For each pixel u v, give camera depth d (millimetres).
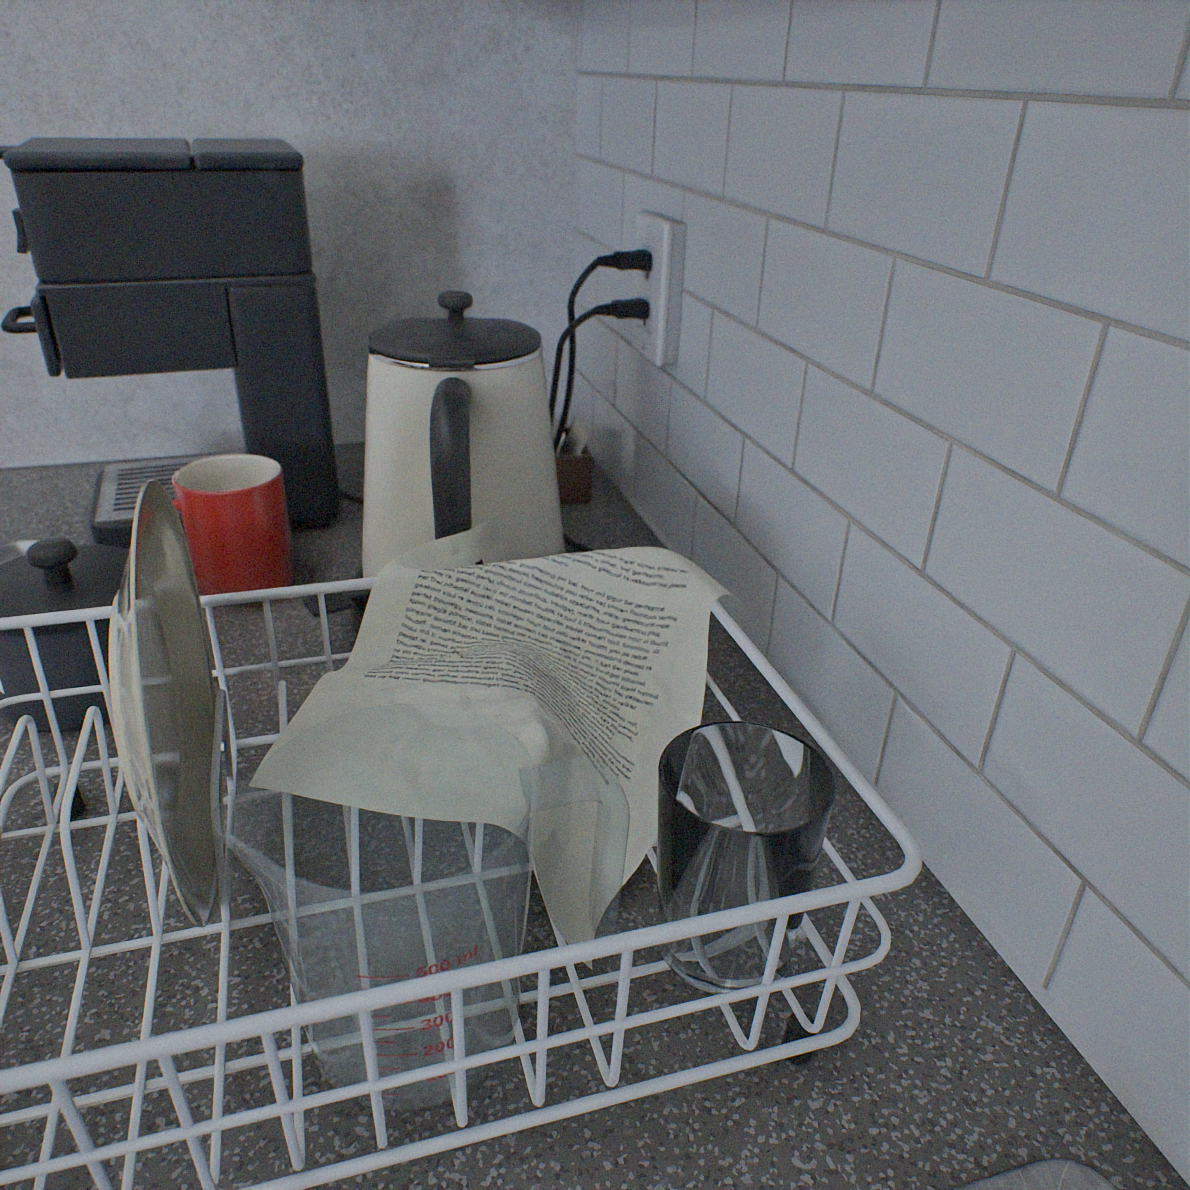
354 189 964
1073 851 422
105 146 723
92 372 746
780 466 645
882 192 500
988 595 457
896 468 517
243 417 807
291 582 782
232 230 734
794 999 421
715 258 705
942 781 510
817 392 587
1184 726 359
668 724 545
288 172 732
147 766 339
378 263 1004
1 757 585
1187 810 362
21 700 518
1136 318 358
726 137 665
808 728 439
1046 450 410
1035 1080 415
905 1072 417
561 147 1002
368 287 1012
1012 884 465
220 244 736
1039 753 436
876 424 530
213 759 437
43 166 674
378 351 626
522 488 659
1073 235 382
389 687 489
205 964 456
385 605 548
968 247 442
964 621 476
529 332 657
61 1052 389
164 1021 429
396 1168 375
